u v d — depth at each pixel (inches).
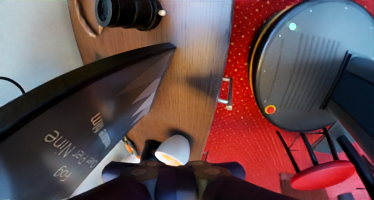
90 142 2.62
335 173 7.46
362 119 4.05
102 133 3.12
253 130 30.89
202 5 3.33
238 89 26.09
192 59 4.78
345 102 6.47
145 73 3.65
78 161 2.33
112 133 3.91
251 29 17.67
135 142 14.94
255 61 13.19
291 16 7.79
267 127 28.17
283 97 13.24
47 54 5.73
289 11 7.69
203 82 5.22
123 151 19.85
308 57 8.99
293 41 9.12
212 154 47.18
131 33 5.13
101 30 5.25
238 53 21.51
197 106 6.20
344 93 6.68
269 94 14.06
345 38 5.25
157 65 4.13
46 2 3.86
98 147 3.28
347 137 15.34
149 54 3.16
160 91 6.70
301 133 16.11
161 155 8.07
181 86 5.86
